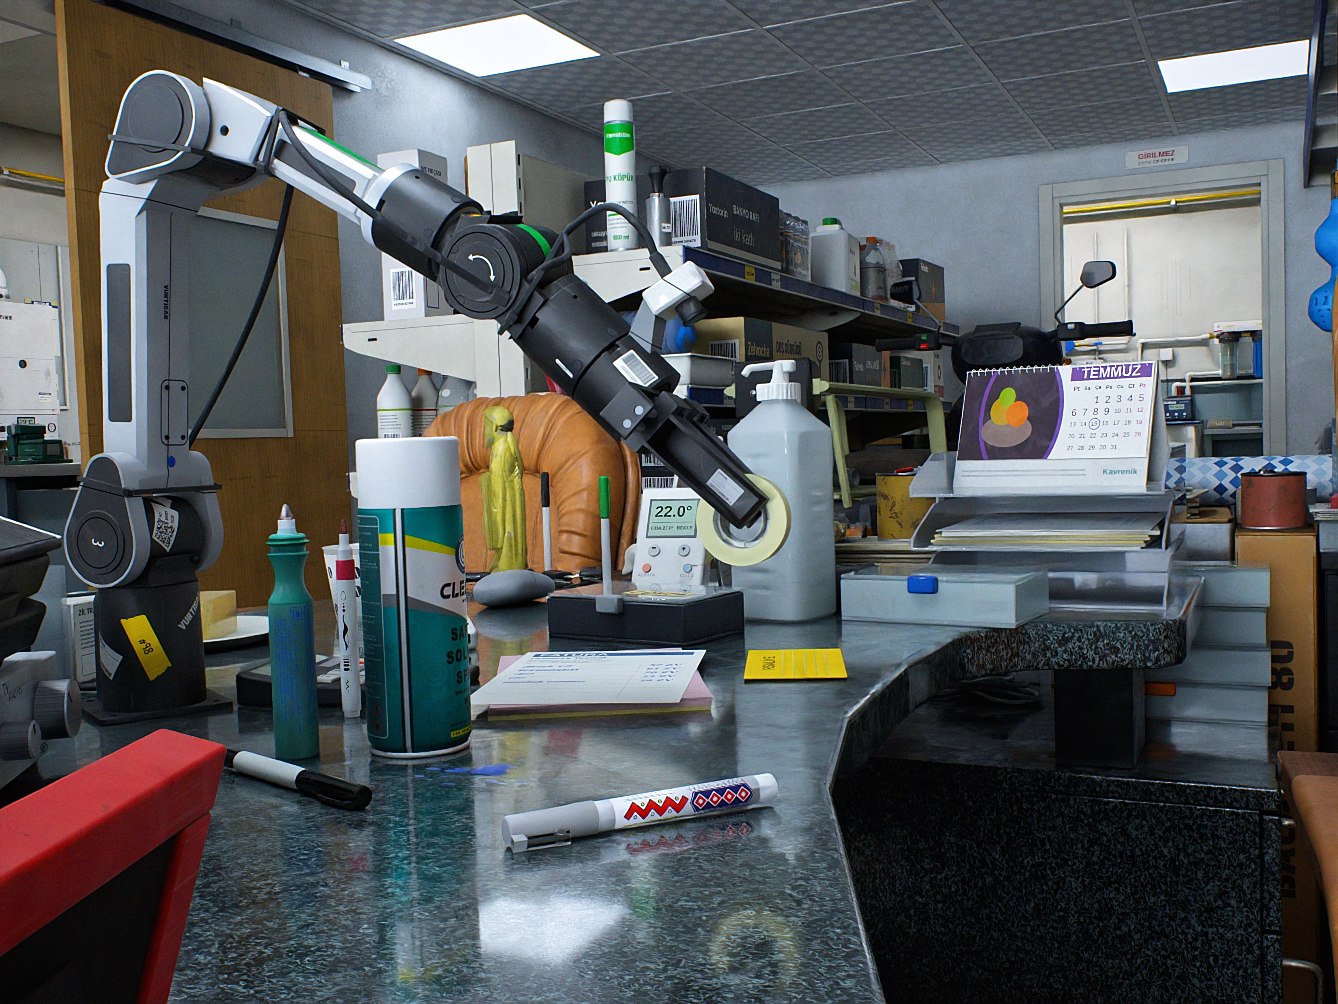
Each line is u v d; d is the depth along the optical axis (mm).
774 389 1268
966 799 1406
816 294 3342
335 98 4443
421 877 547
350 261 4508
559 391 2495
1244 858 1291
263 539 4033
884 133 6309
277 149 845
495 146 2754
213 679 1047
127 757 260
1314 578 1660
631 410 723
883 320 4261
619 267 2666
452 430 2338
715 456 751
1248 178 6425
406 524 749
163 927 272
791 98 5596
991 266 6985
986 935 1406
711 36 4693
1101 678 1367
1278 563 1677
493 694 899
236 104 847
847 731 813
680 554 1384
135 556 876
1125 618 1213
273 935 487
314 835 612
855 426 4928
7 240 7061
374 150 4632
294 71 4259
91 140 3461
